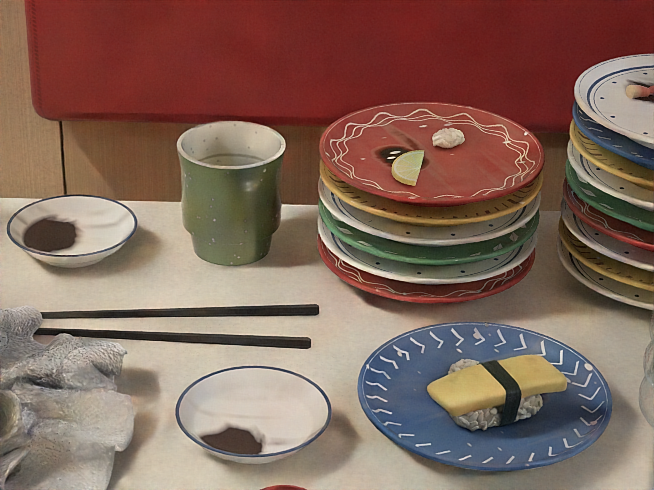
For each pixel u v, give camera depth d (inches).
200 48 58.11
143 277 41.92
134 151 62.54
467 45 58.01
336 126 42.01
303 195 63.50
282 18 57.52
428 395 36.45
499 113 59.38
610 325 40.42
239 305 40.80
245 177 40.94
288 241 43.85
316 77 58.67
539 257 43.42
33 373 36.31
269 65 58.44
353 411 36.80
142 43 58.02
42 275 41.88
